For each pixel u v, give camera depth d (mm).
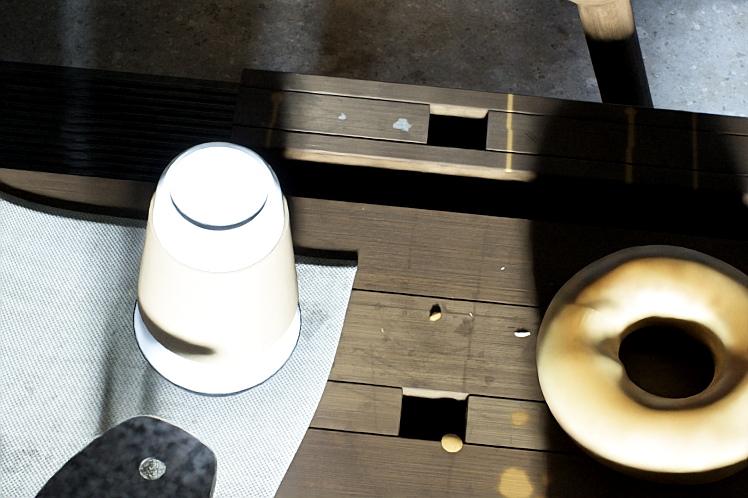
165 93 1885
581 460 654
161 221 584
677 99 1912
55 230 705
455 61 1932
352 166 741
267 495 639
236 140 737
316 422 659
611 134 747
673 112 756
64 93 1880
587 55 1945
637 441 627
